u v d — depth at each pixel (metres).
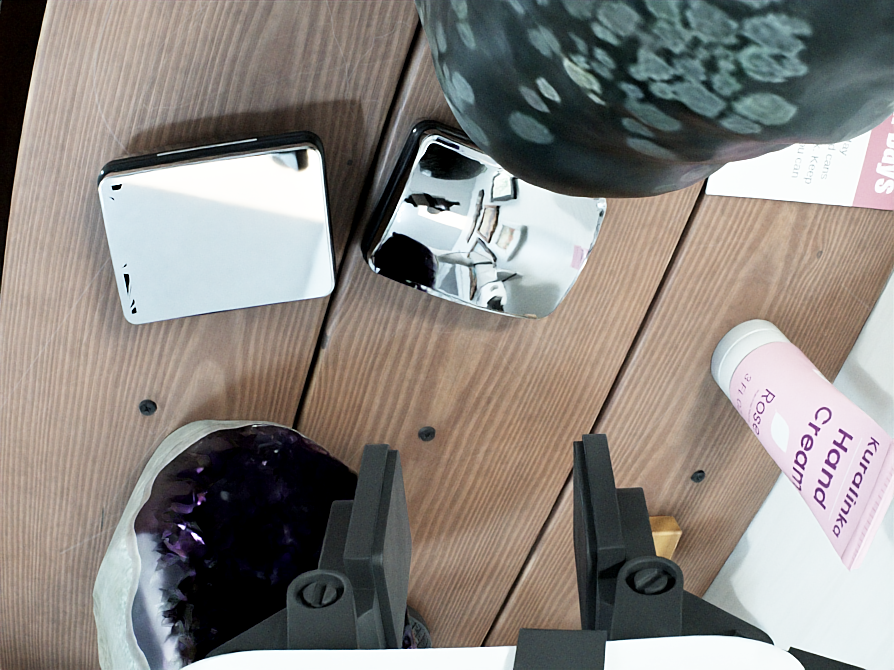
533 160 0.196
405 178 0.332
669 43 0.129
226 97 0.323
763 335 0.420
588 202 0.353
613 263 0.398
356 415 0.413
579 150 0.187
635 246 0.396
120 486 0.405
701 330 0.428
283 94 0.328
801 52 0.118
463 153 0.330
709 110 0.138
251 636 0.160
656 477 0.475
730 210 0.396
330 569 0.168
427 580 0.480
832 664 0.142
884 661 0.393
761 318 0.433
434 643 0.510
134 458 0.399
